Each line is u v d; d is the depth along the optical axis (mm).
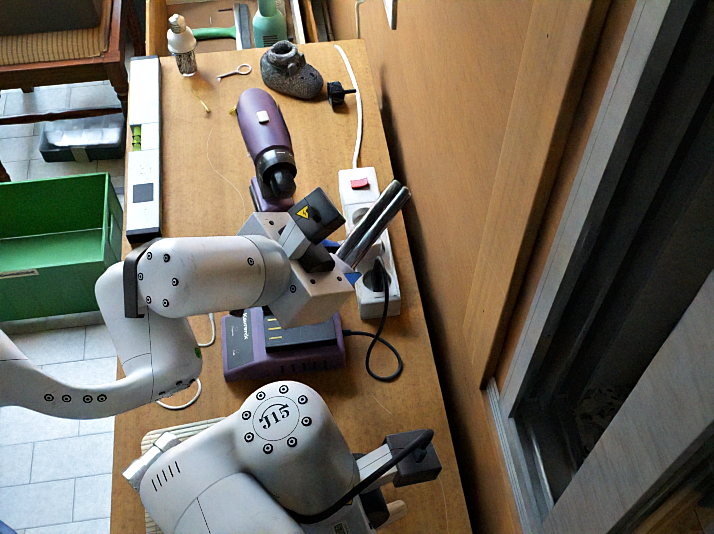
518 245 642
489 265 747
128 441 968
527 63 566
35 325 1946
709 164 482
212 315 1066
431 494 928
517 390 732
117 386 698
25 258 2052
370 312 1054
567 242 551
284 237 798
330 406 994
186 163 1234
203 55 1382
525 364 694
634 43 414
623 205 535
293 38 2109
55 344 1915
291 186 965
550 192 583
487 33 707
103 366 1880
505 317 731
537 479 761
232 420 577
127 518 913
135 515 915
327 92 1310
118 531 904
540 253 628
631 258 596
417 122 1124
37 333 1933
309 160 1237
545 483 743
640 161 501
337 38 2314
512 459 781
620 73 435
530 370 694
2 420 1800
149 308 736
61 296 1883
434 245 1102
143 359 722
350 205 1130
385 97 1428
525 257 650
